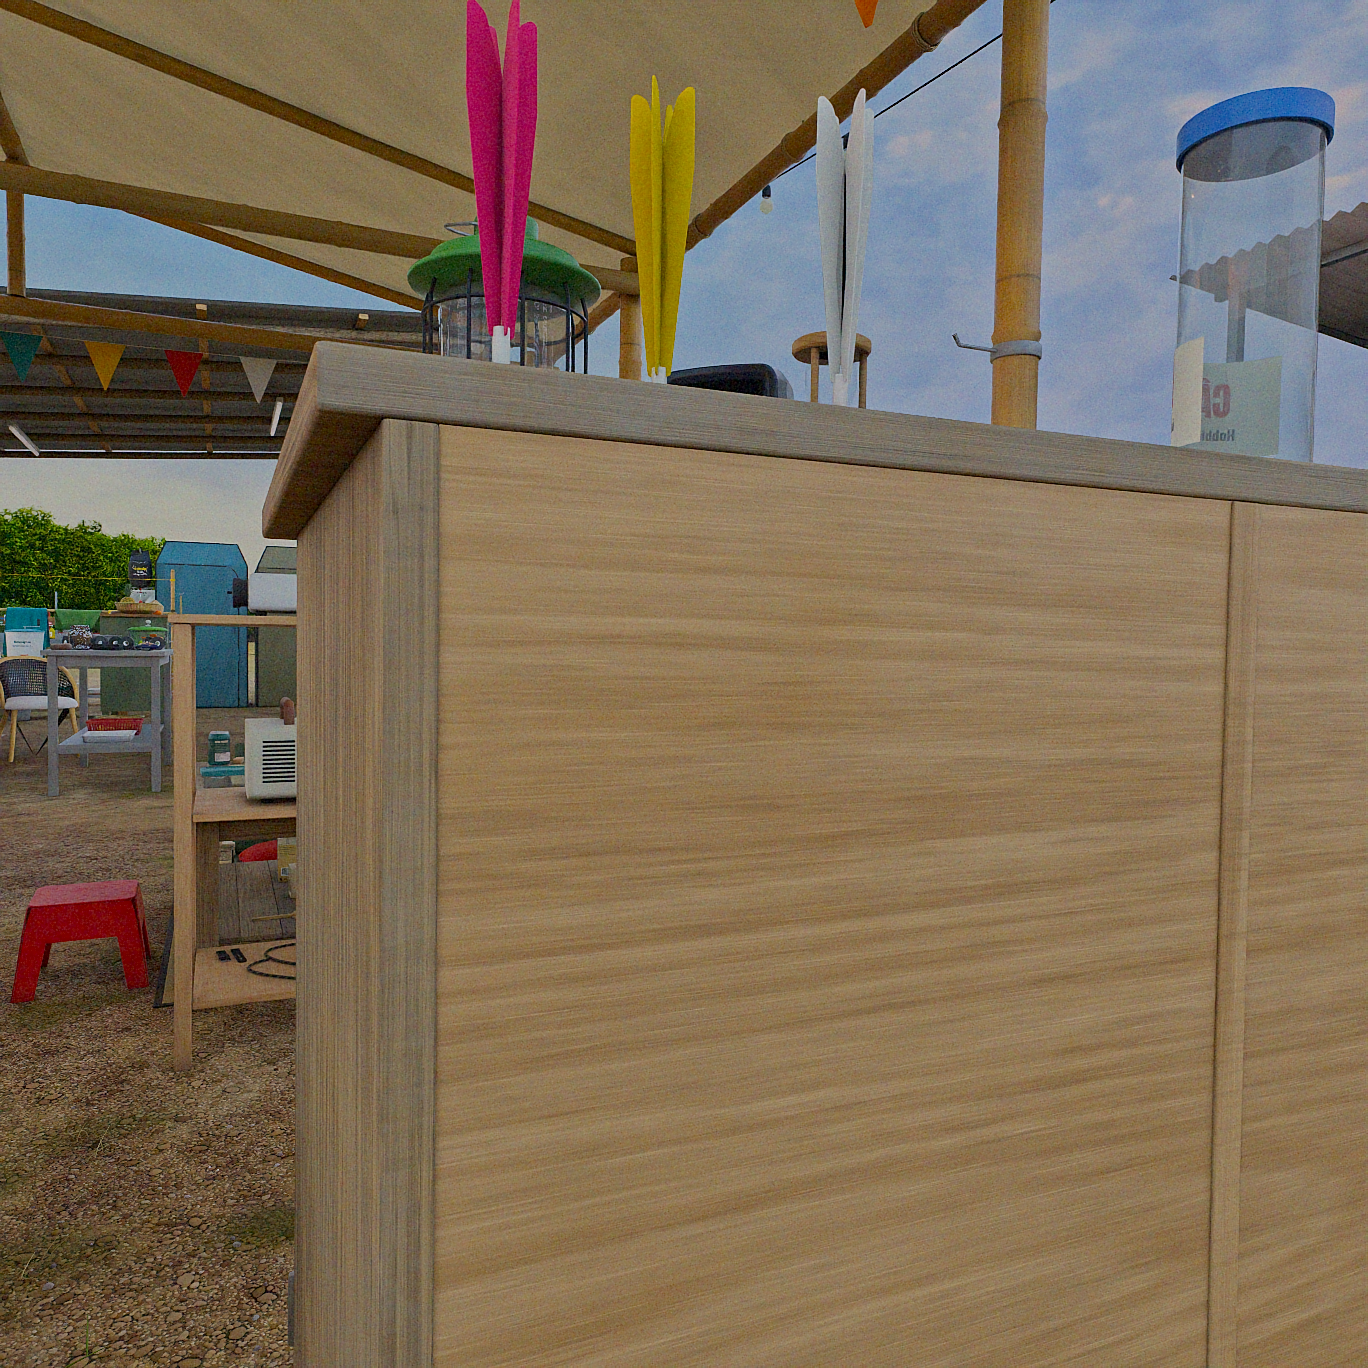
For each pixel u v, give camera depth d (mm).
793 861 411
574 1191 379
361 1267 390
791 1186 416
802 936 414
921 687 433
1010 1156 462
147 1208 1665
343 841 449
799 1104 416
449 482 351
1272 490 510
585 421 367
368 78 3166
